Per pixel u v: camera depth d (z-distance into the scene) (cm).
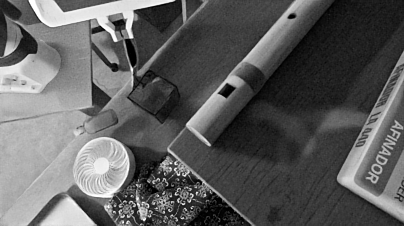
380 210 12.5
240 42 55.5
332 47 15.5
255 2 58.3
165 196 41.9
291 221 12.8
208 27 57.7
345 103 14.4
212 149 14.4
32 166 136.0
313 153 13.7
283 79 15.3
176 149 14.7
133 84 46.2
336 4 16.4
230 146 14.4
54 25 31.3
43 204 49.4
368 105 14.2
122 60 150.4
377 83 14.5
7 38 52.5
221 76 53.4
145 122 52.2
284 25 14.2
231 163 14.1
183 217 40.4
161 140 50.6
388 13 15.8
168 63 56.0
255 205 13.3
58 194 47.4
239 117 14.8
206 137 12.8
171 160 46.3
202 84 53.4
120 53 152.1
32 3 28.4
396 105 12.2
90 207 48.1
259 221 13.0
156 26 144.2
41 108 65.6
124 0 30.1
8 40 52.9
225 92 15.0
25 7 111.1
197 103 52.2
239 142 14.4
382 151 11.6
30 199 50.0
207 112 13.1
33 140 140.9
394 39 15.2
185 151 14.6
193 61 55.4
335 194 13.0
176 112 52.1
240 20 57.2
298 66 15.4
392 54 14.9
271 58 13.7
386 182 11.2
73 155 51.8
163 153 49.7
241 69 13.7
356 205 12.7
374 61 14.9
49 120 143.6
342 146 13.7
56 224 47.6
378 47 15.2
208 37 56.8
